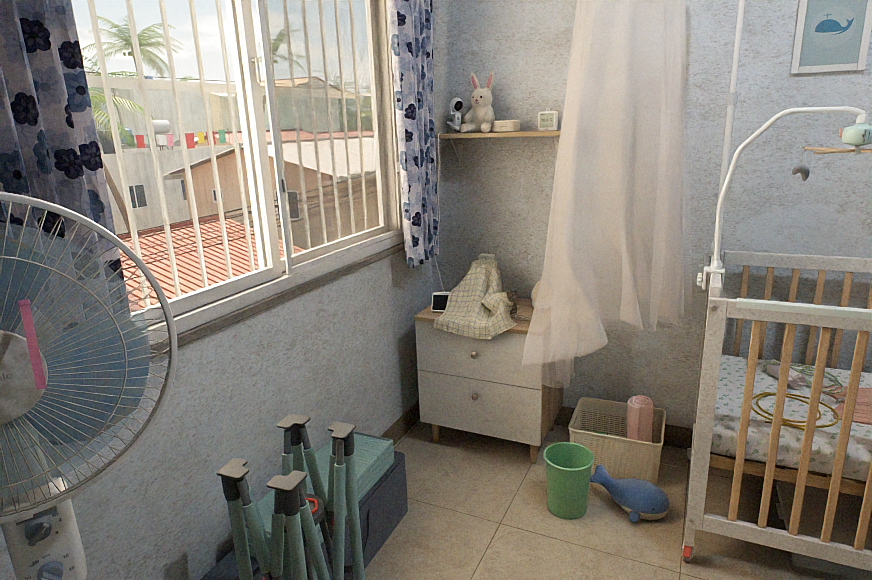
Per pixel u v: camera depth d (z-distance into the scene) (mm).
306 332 1916
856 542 1574
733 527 1706
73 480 1226
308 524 1145
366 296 2243
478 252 2621
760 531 1674
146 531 1407
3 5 935
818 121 1946
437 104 2514
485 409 2348
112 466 822
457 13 2370
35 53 1002
